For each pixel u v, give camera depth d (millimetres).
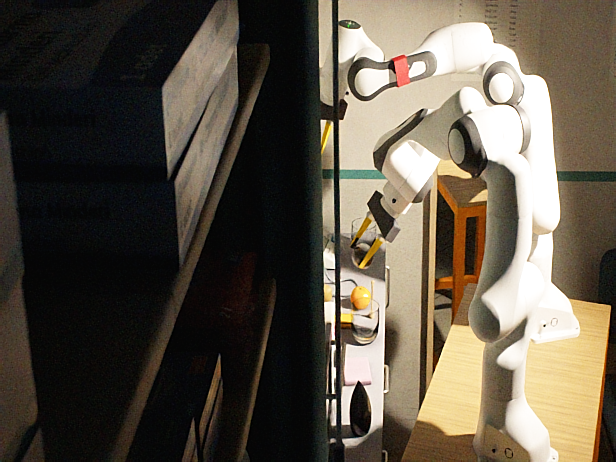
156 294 870
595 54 3348
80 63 913
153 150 865
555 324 2996
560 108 3417
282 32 1749
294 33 1685
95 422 713
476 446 2538
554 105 3415
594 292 3620
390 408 3850
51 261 910
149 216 889
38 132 869
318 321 1756
